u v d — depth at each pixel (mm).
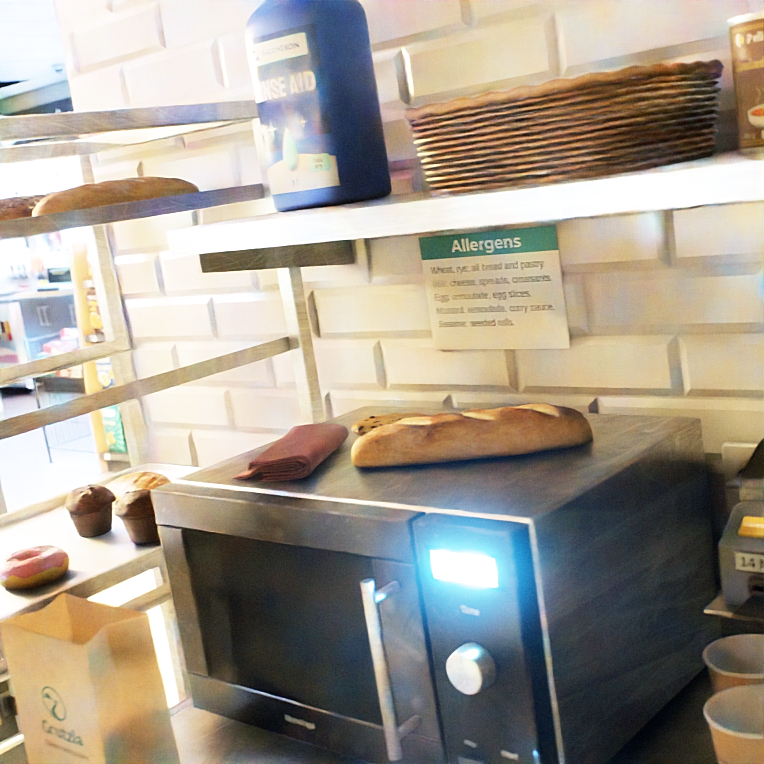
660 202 907
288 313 1568
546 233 1333
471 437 1170
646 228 1250
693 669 1218
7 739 2836
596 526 1056
